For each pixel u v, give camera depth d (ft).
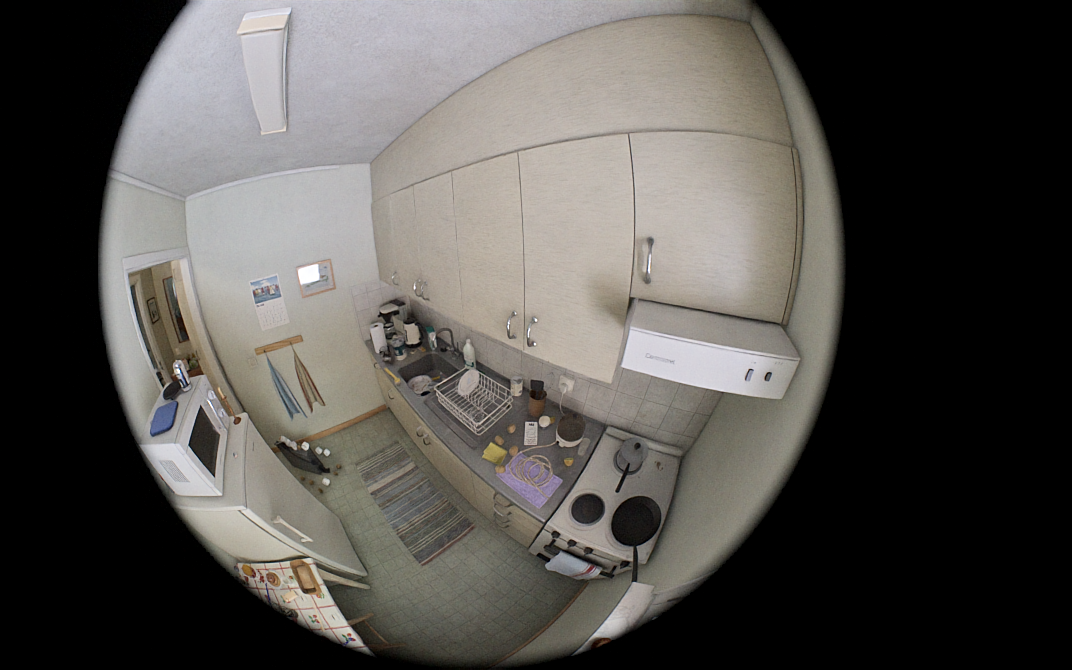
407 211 4.374
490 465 2.594
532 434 2.955
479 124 2.603
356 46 1.372
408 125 3.845
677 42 0.652
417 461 4.992
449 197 3.257
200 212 2.463
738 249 0.777
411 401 4.062
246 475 0.857
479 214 2.858
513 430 3.143
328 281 5.517
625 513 1.204
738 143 0.580
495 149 2.514
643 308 1.406
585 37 1.287
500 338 3.006
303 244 4.944
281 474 1.721
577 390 3.205
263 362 4.079
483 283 3.057
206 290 2.777
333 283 5.620
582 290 1.988
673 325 1.076
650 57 0.935
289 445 3.510
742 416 0.596
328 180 5.208
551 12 1.131
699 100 0.763
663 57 0.840
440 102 3.088
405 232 4.611
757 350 0.437
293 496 1.585
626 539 0.827
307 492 2.154
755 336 0.530
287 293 4.694
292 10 0.552
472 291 3.271
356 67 1.718
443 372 5.707
